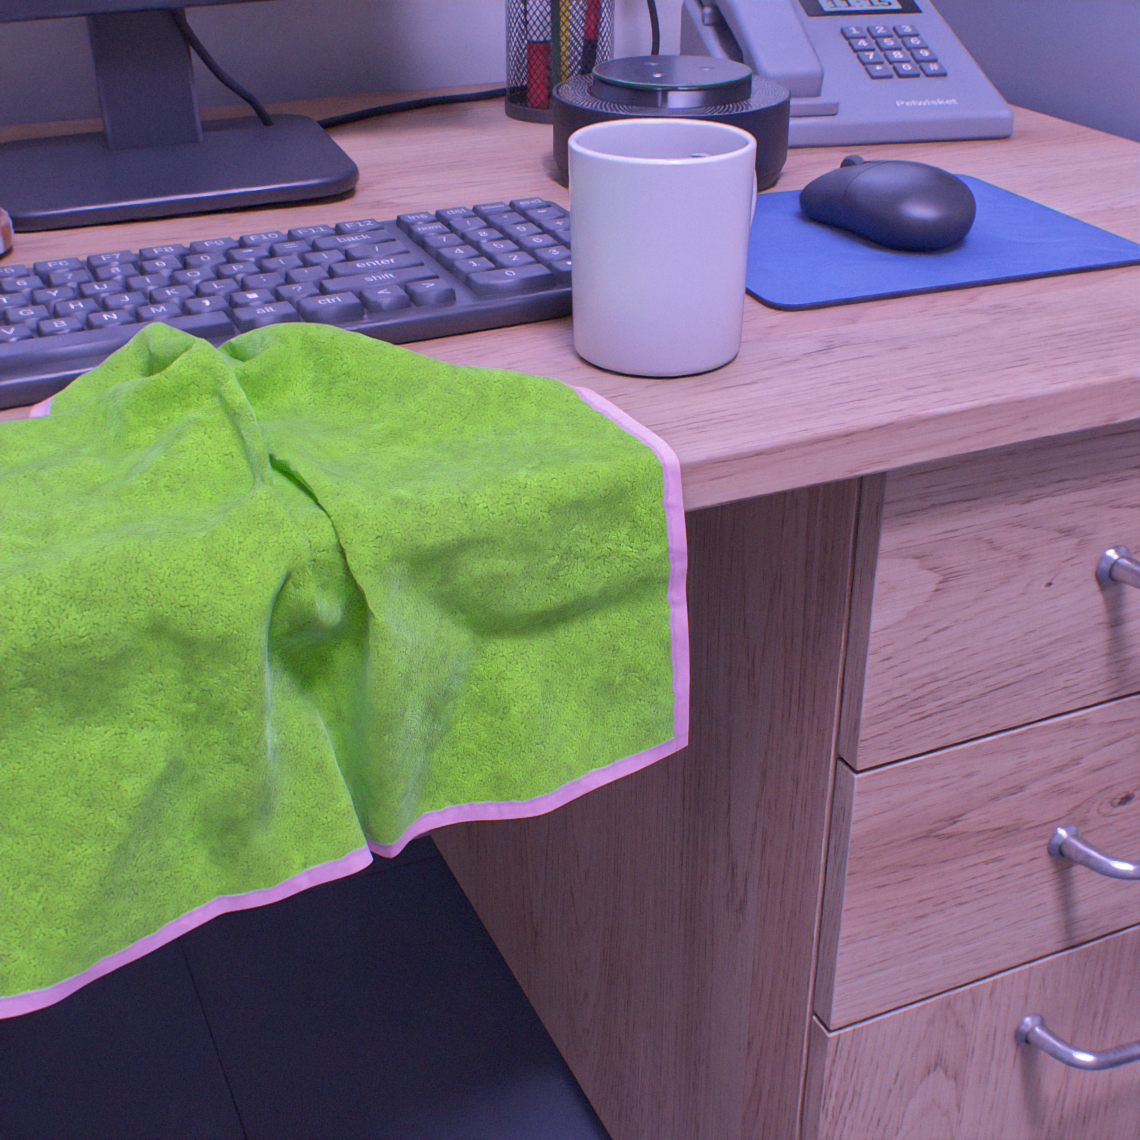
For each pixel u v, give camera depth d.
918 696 0.753
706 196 0.648
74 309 0.704
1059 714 0.807
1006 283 0.802
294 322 0.708
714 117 0.913
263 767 0.577
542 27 1.124
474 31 1.262
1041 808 0.829
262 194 0.919
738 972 0.927
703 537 0.858
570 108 0.942
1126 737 0.833
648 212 0.648
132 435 0.599
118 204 0.896
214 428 0.591
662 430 0.636
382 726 0.586
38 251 0.858
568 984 1.226
